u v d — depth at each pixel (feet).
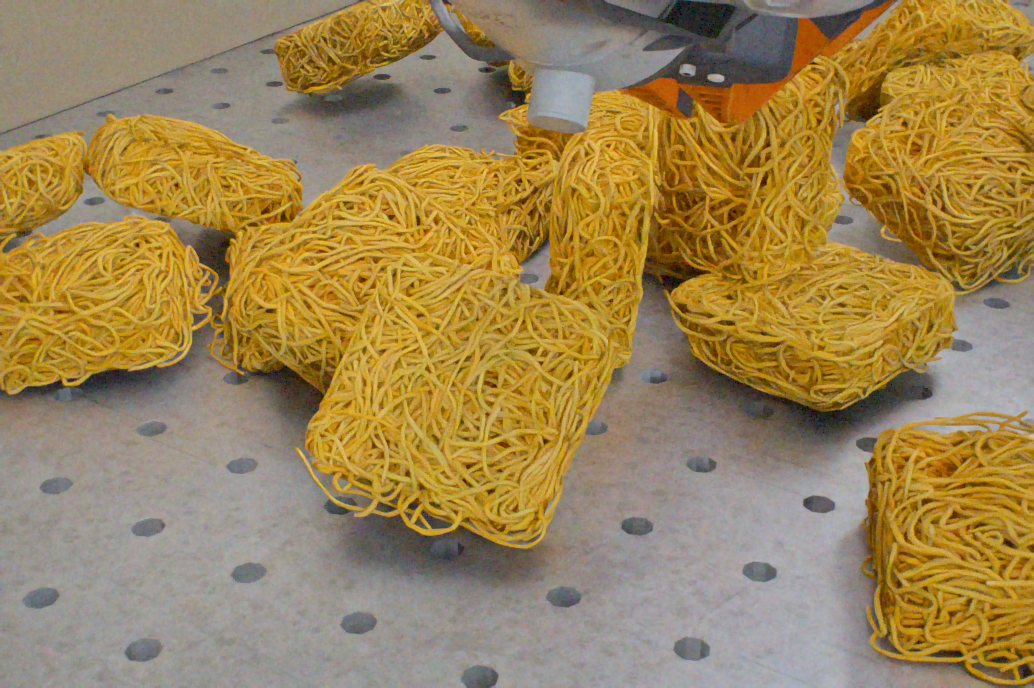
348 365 1.886
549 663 1.665
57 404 2.154
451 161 2.587
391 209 2.147
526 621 1.729
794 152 2.082
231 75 3.418
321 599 1.765
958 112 2.584
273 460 2.025
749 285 2.185
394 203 2.153
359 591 1.778
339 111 3.210
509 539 1.789
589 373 1.838
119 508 1.928
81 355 2.157
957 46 2.888
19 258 2.305
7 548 1.854
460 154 2.666
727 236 2.174
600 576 1.801
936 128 2.523
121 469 2.006
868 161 2.499
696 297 2.162
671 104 1.941
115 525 1.895
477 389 1.845
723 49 1.537
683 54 1.625
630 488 1.964
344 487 1.833
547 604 1.755
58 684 1.638
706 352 2.192
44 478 1.988
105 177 2.396
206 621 1.730
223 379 2.221
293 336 2.062
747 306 2.127
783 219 2.122
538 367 1.841
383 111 3.209
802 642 1.695
